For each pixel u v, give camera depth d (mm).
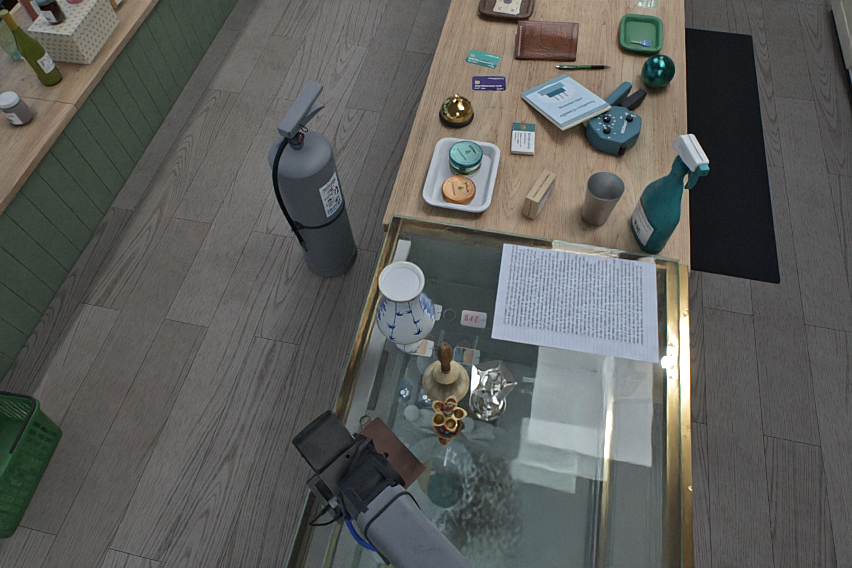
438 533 546
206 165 2574
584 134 1368
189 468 1892
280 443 1927
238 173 2545
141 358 2099
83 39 2211
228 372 2062
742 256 2245
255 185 2507
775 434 1900
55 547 1780
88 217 2348
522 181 1299
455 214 1256
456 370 959
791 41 2906
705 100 2690
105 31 2321
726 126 2602
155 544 1777
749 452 1873
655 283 1097
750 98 2689
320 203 1879
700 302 2158
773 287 2183
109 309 2208
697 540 1743
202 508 1827
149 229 2399
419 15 3090
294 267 2284
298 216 1931
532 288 1098
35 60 2105
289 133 1676
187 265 2302
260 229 2384
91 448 1934
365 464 640
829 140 2558
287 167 1748
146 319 2181
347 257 2217
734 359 2039
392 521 572
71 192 2235
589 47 1529
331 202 1915
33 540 1792
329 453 686
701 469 1849
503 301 1085
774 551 1723
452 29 1582
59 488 1870
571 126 1319
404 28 3036
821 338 2071
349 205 2437
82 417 1991
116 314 2196
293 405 1993
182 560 1752
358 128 2668
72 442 1947
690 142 990
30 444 1795
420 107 1429
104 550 1772
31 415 1757
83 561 1757
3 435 1961
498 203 1268
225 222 2408
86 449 1933
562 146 1350
